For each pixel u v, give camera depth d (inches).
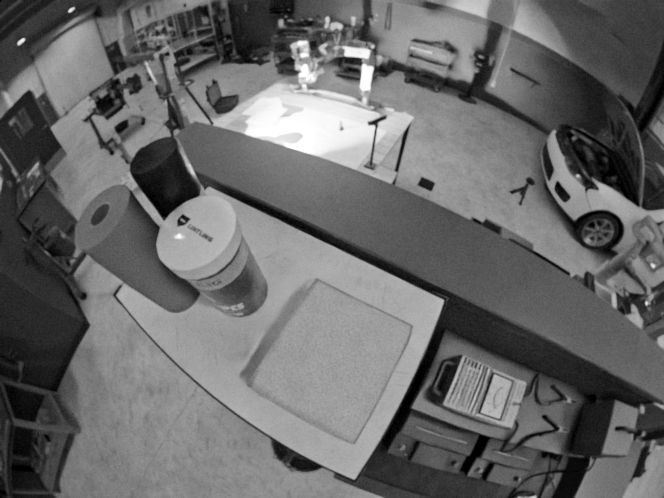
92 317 65.91
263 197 24.45
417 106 136.90
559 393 20.46
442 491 24.48
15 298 31.10
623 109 45.75
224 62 187.96
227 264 12.93
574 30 65.35
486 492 23.04
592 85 85.52
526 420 19.83
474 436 23.64
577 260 82.23
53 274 62.04
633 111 64.67
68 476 27.17
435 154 111.21
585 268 80.06
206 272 11.92
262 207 25.03
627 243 65.53
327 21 143.19
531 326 17.72
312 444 14.32
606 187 62.92
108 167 111.29
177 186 13.04
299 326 16.42
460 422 20.84
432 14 118.11
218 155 28.19
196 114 133.51
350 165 56.77
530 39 93.78
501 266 20.84
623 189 67.68
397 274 21.93
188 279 12.56
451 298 20.38
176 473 43.73
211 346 17.72
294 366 15.04
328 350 15.64
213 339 18.03
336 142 61.40
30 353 36.21
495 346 23.94
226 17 176.46
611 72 66.04
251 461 49.37
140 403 53.66
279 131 64.18
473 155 113.29
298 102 73.43
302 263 21.69
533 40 92.92
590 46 65.19
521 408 20.75
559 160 82.87
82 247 9.45
